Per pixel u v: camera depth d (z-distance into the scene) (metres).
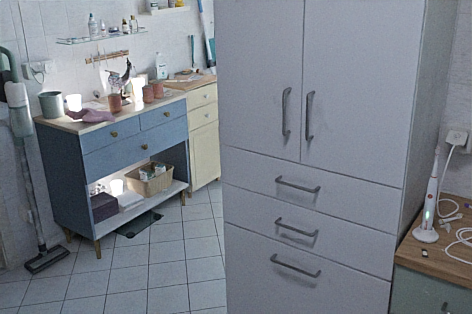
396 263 1.158
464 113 1.355
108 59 2.739
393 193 1.167
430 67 1.140
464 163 1.401
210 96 3.091
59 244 2.591
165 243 2.676
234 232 1.555
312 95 1.213
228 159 1.464
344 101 1.165
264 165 1.385
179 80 2.979
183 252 2.589
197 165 3.116
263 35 1.242
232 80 1.353
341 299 1.377
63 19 2.443
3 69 2.126
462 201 1.398
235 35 1.295
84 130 2.218
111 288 2.310
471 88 1.322
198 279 2.366
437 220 1.298
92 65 2.653
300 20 1.164
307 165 1.303
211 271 2.426
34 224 2.417
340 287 1.365
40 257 2.479
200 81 2.997
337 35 1.120
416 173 1.247
